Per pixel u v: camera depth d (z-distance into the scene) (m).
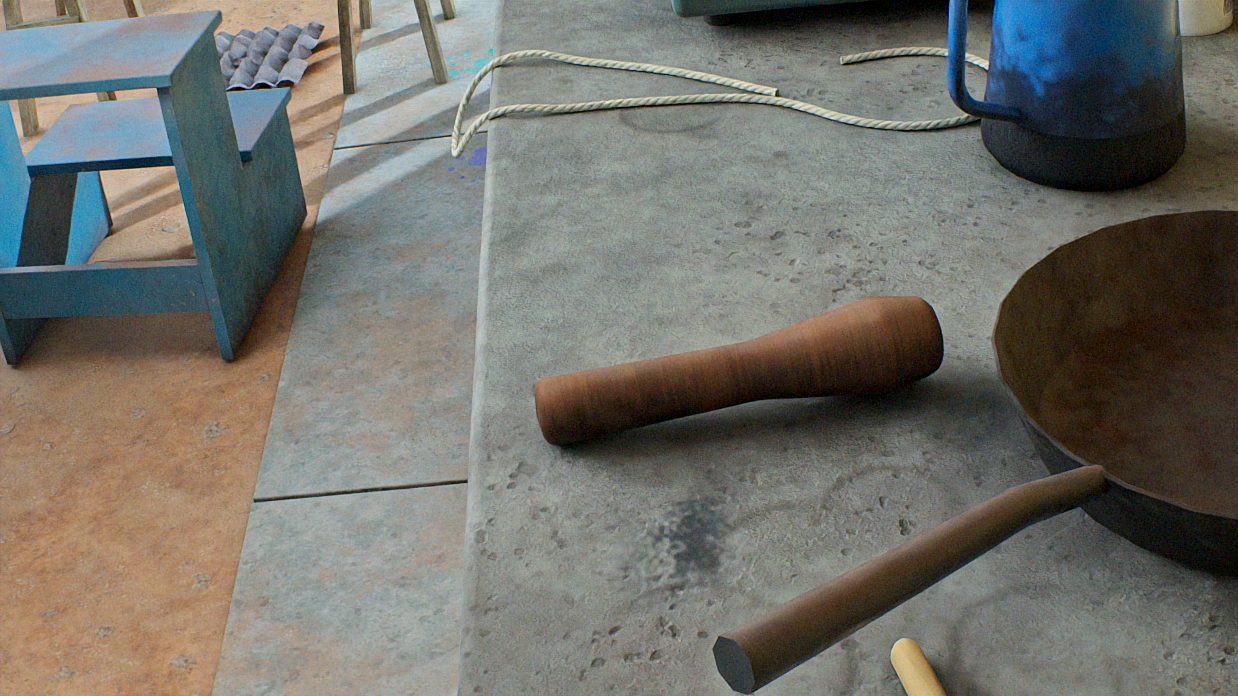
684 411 0.775
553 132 1.072
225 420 2.343
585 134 1.064
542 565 0.715
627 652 0.664
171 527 2.146
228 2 3.806
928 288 0.868
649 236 0.944
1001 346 0.734
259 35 3.463
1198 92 1.033
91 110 2.737
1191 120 1.001
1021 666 0.631
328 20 3.623
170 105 2.246
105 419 2.378
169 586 2.044
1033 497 0.616
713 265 0.910
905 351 0.766
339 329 2.502
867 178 0.976
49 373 2.502
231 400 2.385
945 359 0.812
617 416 0.770
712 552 0.710
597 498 0.750
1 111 2.473
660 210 0.969
